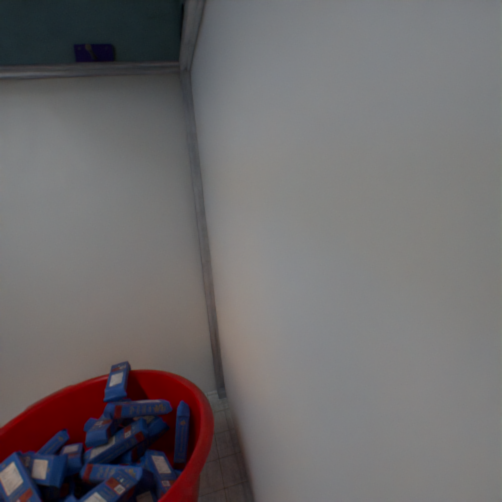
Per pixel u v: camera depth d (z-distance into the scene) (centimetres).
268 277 27.8
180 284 79.1
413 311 10.6
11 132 65.0
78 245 71.7
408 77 9.5
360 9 11.2
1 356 71.2
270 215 24.9
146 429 58.2
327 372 18.1
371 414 14.0
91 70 65.1
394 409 12.3
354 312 14.3
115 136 70.1
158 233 75.8
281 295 24.8
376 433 13.8
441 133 8.6
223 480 61.0
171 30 138.6
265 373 33.9
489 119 7.3
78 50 129.3
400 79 9.8
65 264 71.6
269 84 21.4
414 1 8.9
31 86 64.6
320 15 13.9
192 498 51.2
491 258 7.7
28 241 69.0
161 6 136.1
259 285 31.5
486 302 8.0
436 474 10.5
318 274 17.6
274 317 27.6
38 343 72.8
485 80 7.3
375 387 13.4
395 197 10.7
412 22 9.1
